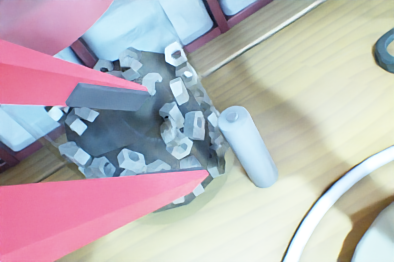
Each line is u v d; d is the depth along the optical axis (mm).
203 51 301
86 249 239
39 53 122
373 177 196
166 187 117
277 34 281
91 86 132
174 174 125
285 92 248
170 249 217
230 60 287
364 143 208
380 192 190
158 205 124
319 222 194
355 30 255
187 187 133
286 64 261
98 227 97
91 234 98
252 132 187
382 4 258
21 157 308
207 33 299
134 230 233
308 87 243
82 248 240
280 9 294
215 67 287
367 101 222
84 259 235
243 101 257
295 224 198
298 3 290
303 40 268
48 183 88
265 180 210
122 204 99
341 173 204
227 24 299
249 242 202
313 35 267
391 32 234
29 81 117
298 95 243
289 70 257
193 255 209
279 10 294
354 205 192
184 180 126
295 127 230
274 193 212
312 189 205
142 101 155
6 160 303
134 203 102
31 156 309
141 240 227
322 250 186
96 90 134
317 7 281
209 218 218
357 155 206
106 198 97
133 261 221
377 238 163
